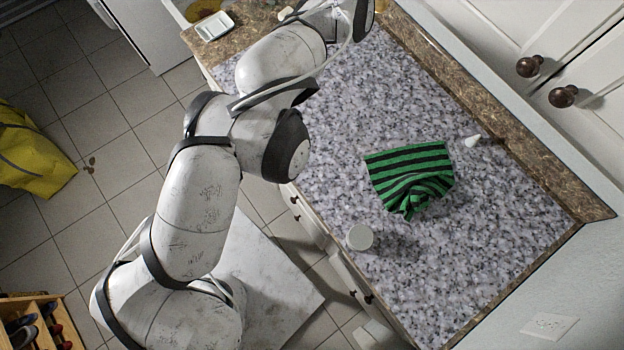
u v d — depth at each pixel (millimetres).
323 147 1040
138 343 504
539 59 456
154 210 1899
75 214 1891
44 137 1910
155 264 463
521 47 480
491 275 922
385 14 1152
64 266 1802
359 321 1721
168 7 1279
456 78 1050
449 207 982
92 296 516
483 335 820
